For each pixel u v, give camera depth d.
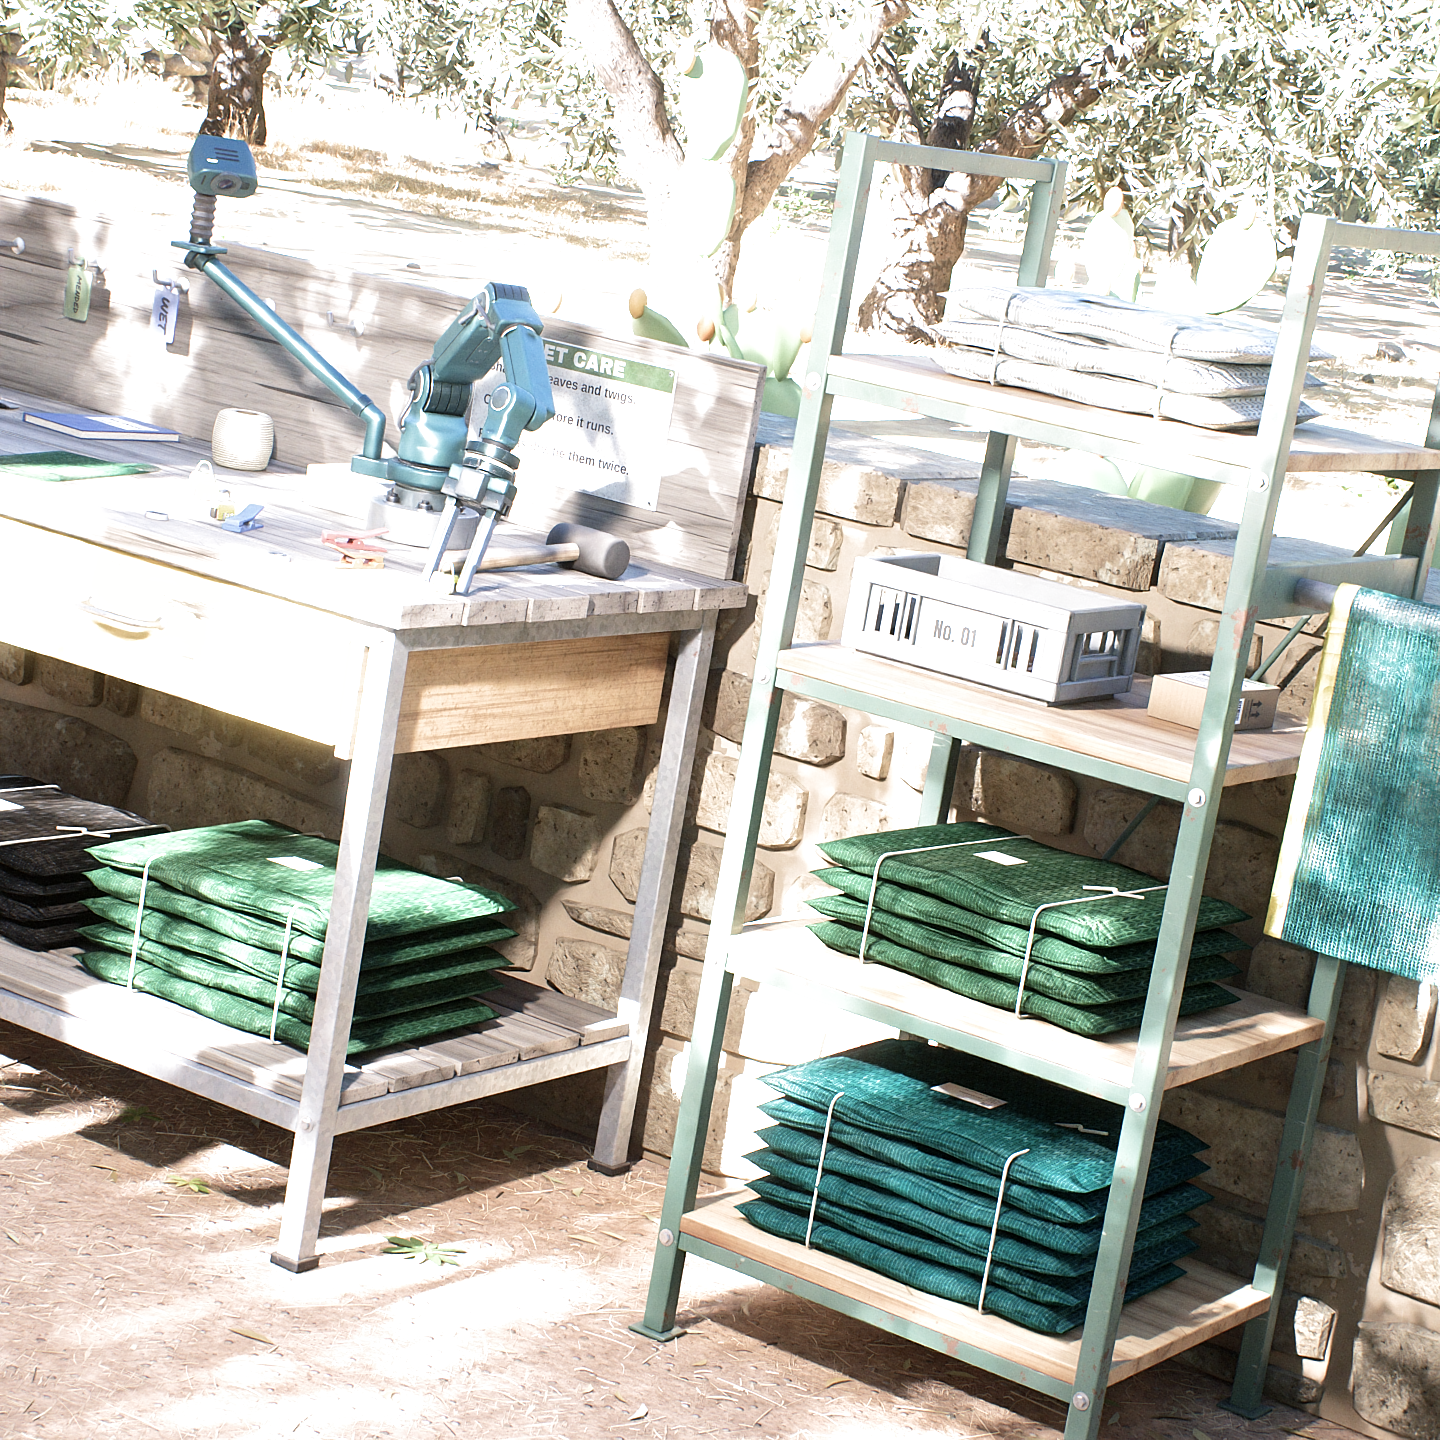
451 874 5.245
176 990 4.666
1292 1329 4.547
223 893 4.607
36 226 5.527
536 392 4.438
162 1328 4.202
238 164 4.788
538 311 7.286
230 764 5.482
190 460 5.147
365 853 4.351
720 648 4.982
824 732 4.871
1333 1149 4.501
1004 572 4.407
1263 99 33.982
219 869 4.659
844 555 4.858
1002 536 4.688
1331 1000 4.416
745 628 4.956
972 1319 4.209
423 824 5.269
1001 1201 4.241
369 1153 4.936
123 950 4.725
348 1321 4.318
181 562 4.445
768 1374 4.375
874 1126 4.285
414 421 4.724
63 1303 4.228
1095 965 4.108
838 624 4.872
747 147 13.850
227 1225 4.567
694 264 14.064
